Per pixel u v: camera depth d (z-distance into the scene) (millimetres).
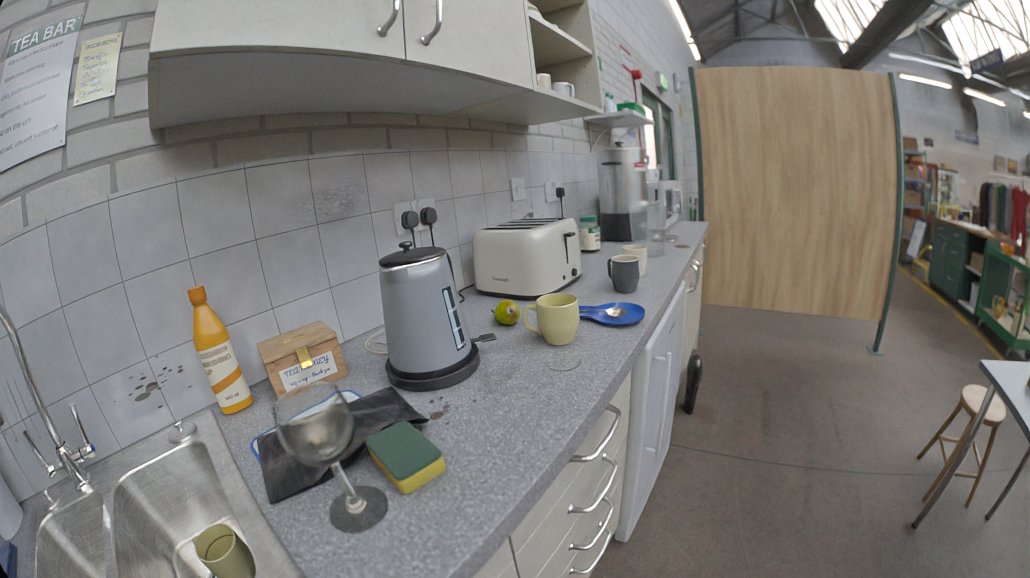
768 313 2657
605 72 2055
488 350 691
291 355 538
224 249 532
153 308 411
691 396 1629
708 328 2582
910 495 667
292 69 399
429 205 967
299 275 679
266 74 381
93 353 296
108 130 284
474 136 1115
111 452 297
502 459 398
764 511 978
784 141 1791
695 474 1270
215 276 520
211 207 499
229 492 308
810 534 792
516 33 716
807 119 1645
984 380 855
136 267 378
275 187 609
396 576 241
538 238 906
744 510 1018
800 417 1407
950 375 1113
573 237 1038
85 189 267
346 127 738
